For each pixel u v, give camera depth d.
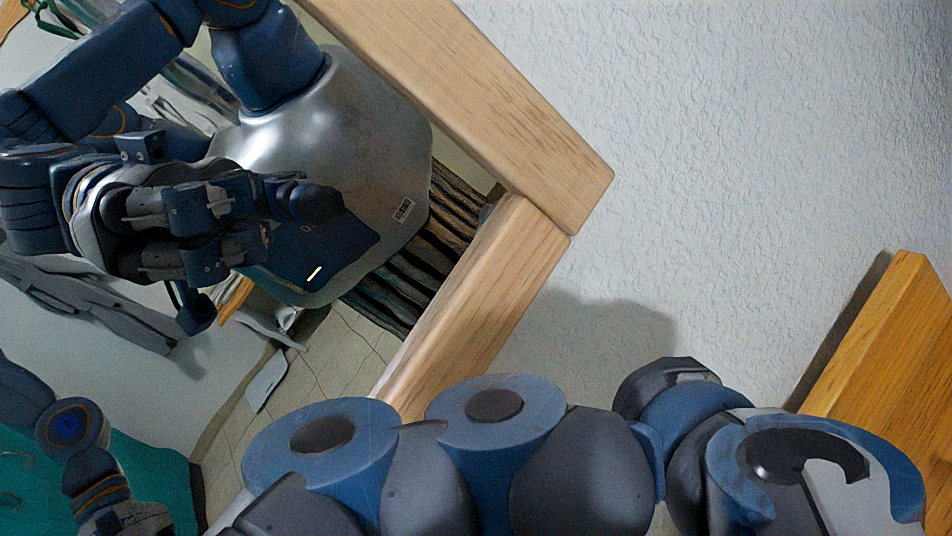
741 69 0.309
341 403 0.095
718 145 0.314
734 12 0.297
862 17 0.342
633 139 0.287
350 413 0.092
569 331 0.298
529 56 0.251
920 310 0.380
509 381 0.095
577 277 0.292
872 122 0.370
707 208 0.322
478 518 0.083
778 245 0.357
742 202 0.333
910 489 0.077
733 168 0.324
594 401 0.318
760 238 0.348
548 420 0.083
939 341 0.400
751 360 0.372
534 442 0.080
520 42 0.248
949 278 0.461
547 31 0.252
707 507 0.090
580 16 0.258
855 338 0.370
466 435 0.083
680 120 0.298
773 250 0.356
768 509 0.078
